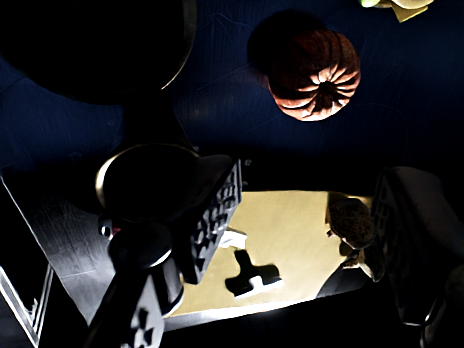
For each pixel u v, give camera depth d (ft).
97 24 0.589
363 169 1.122
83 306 1.278
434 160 1.197
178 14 0.493
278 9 0.659
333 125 0.933
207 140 0.852
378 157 1.096
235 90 0.767
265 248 1.324
